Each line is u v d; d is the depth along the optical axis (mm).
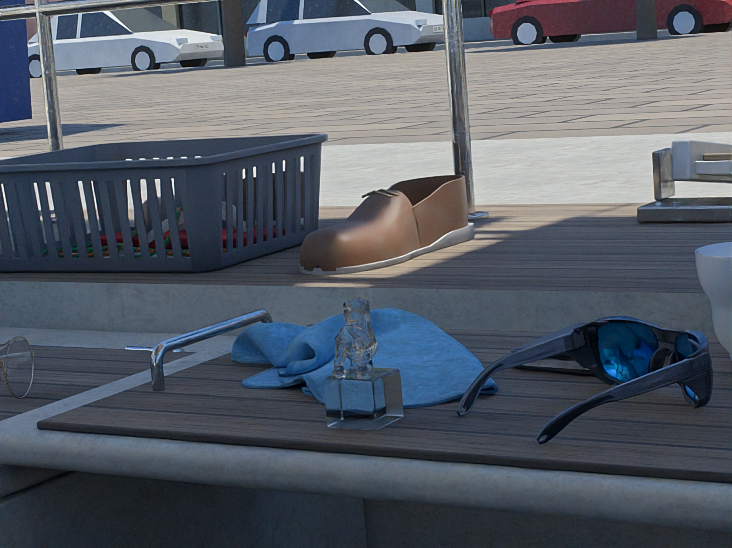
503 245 1859
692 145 1991
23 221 2030
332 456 1067
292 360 1304
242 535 1488
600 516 962
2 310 1891
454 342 1268
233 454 1099
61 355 1641
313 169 2003
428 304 1600
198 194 1799
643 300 1484
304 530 1577
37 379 1529
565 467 989
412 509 1649
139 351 1630
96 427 1177
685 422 1060
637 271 1604
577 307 1519
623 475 972
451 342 1264
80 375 1533
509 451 1023
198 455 1112
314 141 1982
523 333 1399
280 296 1688
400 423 1116
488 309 1567
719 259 1188
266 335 1339
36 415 1254
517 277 1624
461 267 1718
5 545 1223
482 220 2103
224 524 1464
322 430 1114
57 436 1184
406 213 1816
